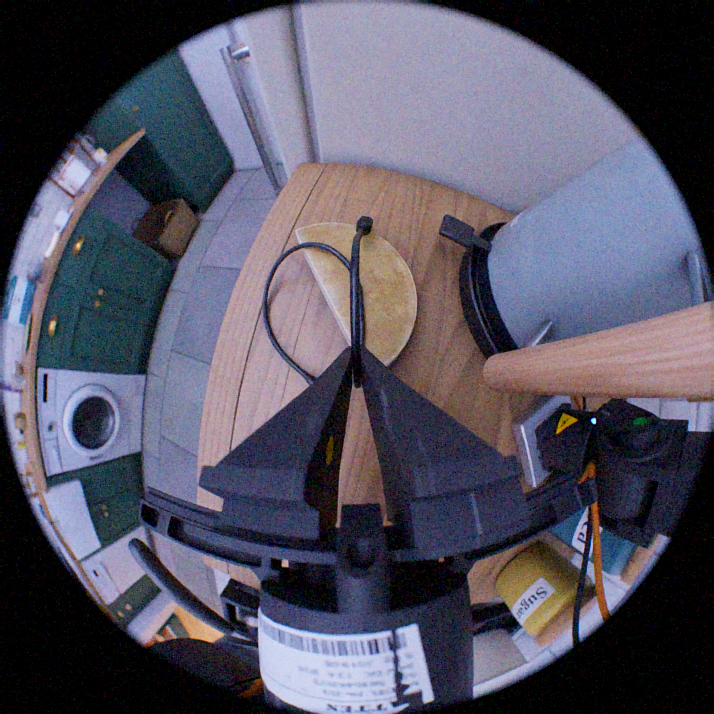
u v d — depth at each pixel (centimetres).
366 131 15.9
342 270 15.4
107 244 50.2
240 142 93.8
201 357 107.6
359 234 11.9
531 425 15.6
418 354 17.9
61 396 35.8
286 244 19.0
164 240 90.7
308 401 6.3
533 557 13.3
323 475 5.4
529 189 16.1
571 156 8.4
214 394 17.2
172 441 101.5
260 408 17.2
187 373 106.4
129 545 5.7
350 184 19.7
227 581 15.7
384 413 6.0
